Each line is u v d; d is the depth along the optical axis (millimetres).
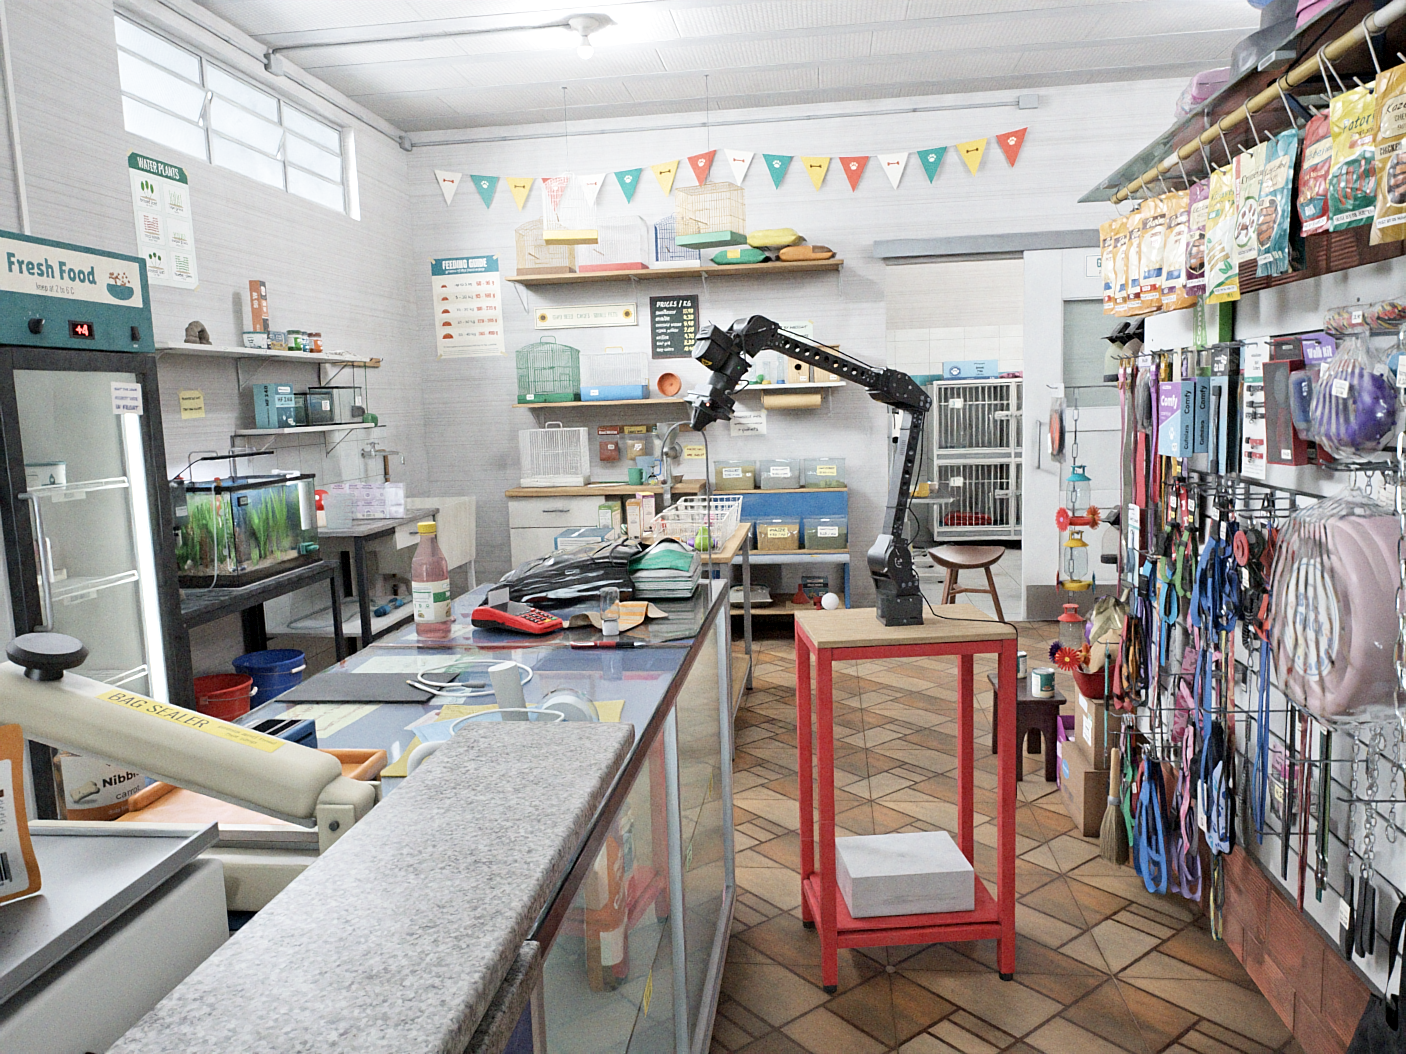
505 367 6179
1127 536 2812
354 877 540
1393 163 1301
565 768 691
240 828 954
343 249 5268
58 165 3317
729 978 2403
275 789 878
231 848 911
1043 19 4567
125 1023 690
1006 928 2334
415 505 5702
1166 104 5537
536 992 859
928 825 3212
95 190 3483
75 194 3390
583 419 6162
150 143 3772
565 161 5975
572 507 5726
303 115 5018
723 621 2439
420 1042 398
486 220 6078
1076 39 4846
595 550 2290
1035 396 5773
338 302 5203
